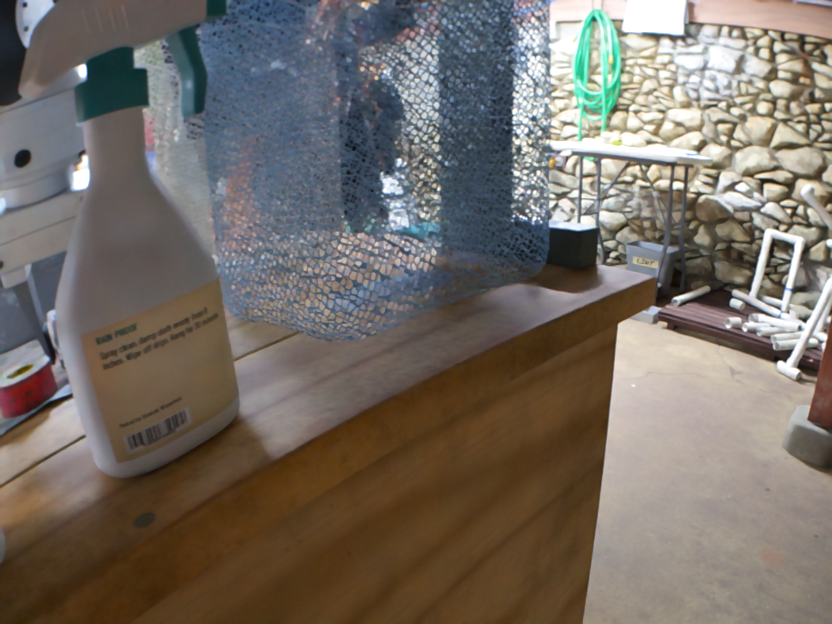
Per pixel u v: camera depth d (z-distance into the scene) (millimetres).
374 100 269
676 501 1689
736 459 1881
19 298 302
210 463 246
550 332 390
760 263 3021
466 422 404
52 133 221
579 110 3278
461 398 339
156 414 228
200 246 221
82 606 185
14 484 237
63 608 178
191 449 254
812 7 2028
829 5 1931
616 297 450
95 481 237
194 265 218
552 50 3110
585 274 492
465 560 472
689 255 3375
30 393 299
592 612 1350
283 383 310
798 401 2270
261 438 263
